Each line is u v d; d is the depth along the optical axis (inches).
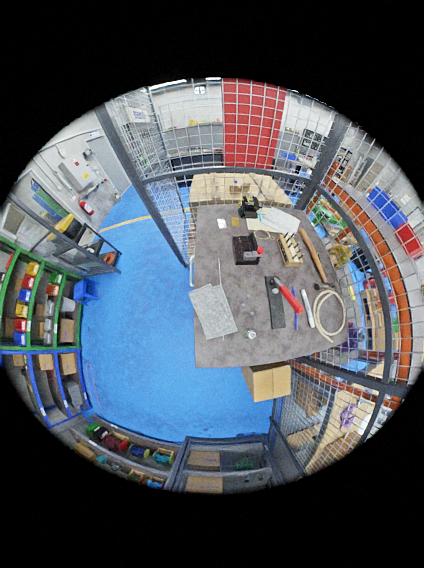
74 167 27.46
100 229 78.51
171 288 55.76
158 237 66.88
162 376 42.66
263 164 14.63
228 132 9.08
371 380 5.38
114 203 90.49
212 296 15.02
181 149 58.39
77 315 48.74
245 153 12.87
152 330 49.79
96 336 49.05
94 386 38.30
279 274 15.81
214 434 30.35
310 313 13.20
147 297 54.98
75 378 35.05
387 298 6.52
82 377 39.54
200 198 32.85
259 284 15.51
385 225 7.38
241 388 39.60
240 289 15.44
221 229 18.86
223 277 16.09
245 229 18.66
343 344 17.68
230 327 13.69
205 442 26.10
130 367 43.88
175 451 21.98
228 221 19.44
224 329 13.61
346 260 21.93
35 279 23.37
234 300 15.04
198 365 12.68
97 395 36.18
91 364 43.27
